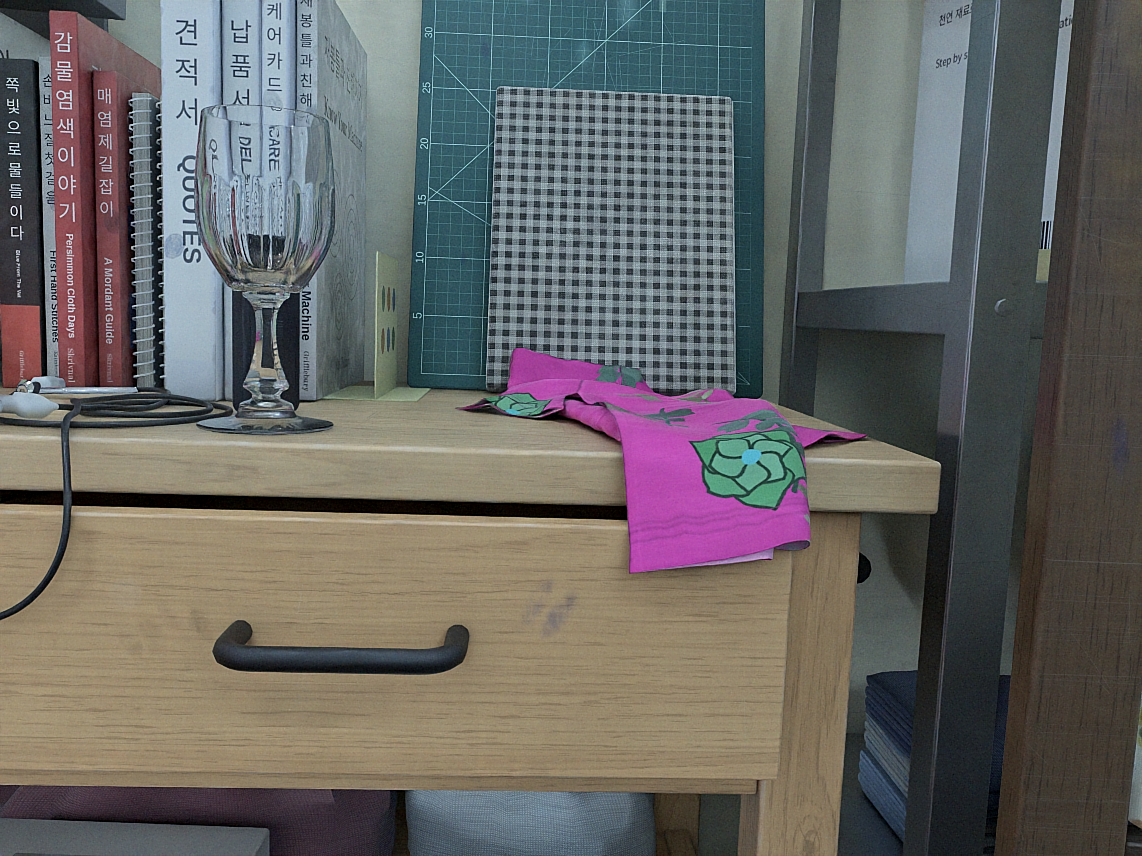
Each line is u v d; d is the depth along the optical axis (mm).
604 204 816
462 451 478
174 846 691
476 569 459
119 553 451
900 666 979
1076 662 404
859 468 487
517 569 460
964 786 573
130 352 728
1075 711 406
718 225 818
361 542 456
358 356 850
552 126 826
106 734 461
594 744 472
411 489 479
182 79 628
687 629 468
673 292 806
